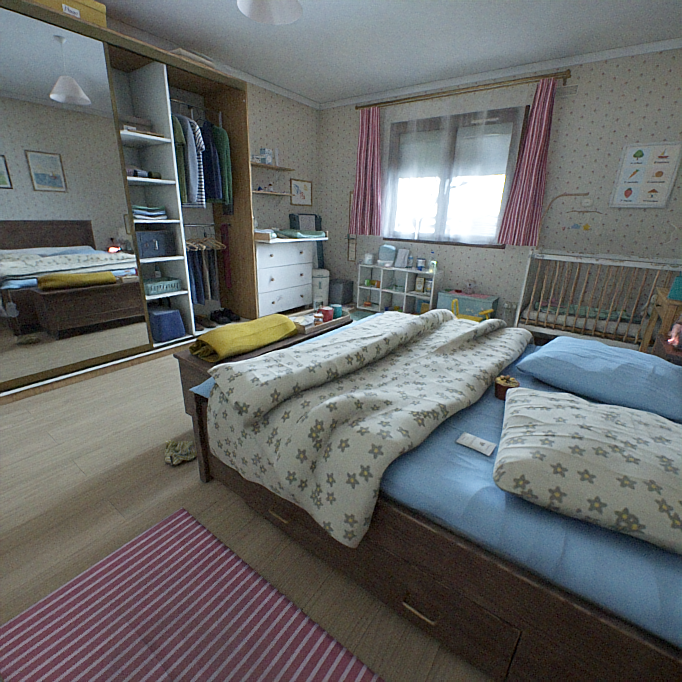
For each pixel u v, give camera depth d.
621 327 2.706
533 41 2.674
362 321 2.248
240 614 1.031
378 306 4.563
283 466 0.970
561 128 3.081
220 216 3.512
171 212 2.835
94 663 0.901
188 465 1.649
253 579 1.132
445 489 0.870
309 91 3.962
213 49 2.986
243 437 1.216
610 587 0.665
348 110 4.232
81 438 1.815
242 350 1.769
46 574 1.126
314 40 2.790
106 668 0.892
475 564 0.823
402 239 4.246
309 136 4.432
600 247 3.138
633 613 0.647
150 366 2.690
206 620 1.013
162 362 2.768
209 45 2.914
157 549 1.224
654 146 2.753
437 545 0.877
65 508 1.383
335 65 3.251
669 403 1.148
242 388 1.214
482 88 3.356
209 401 1.336
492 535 0.788
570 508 0.749
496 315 3.833
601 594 0.675
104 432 1.872
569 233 3.249
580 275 3.283
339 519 0.913
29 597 1.055
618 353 1.442
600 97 2.873
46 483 1.506
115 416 2.021
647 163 2.804
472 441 1.048
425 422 1.036
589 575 0.684
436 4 2.259
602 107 2.883
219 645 0.954
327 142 4.518
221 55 3.099
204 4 2.329
